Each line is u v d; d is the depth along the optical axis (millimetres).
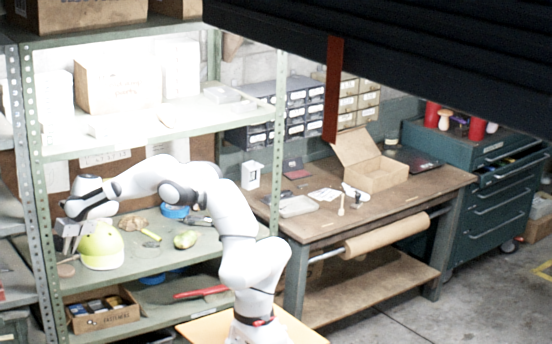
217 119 2458
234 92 2659
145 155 2837
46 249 2194
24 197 2116
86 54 2633
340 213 2752
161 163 2040
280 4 846
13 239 2609
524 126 573
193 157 2956
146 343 2826
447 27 640
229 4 942
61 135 2219
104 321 2451
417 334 3004
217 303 2655
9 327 2235
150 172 2040
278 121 2544
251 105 2544
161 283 2808
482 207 3312
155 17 2357
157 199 2916
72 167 2685
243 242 1896
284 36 862
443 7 641
